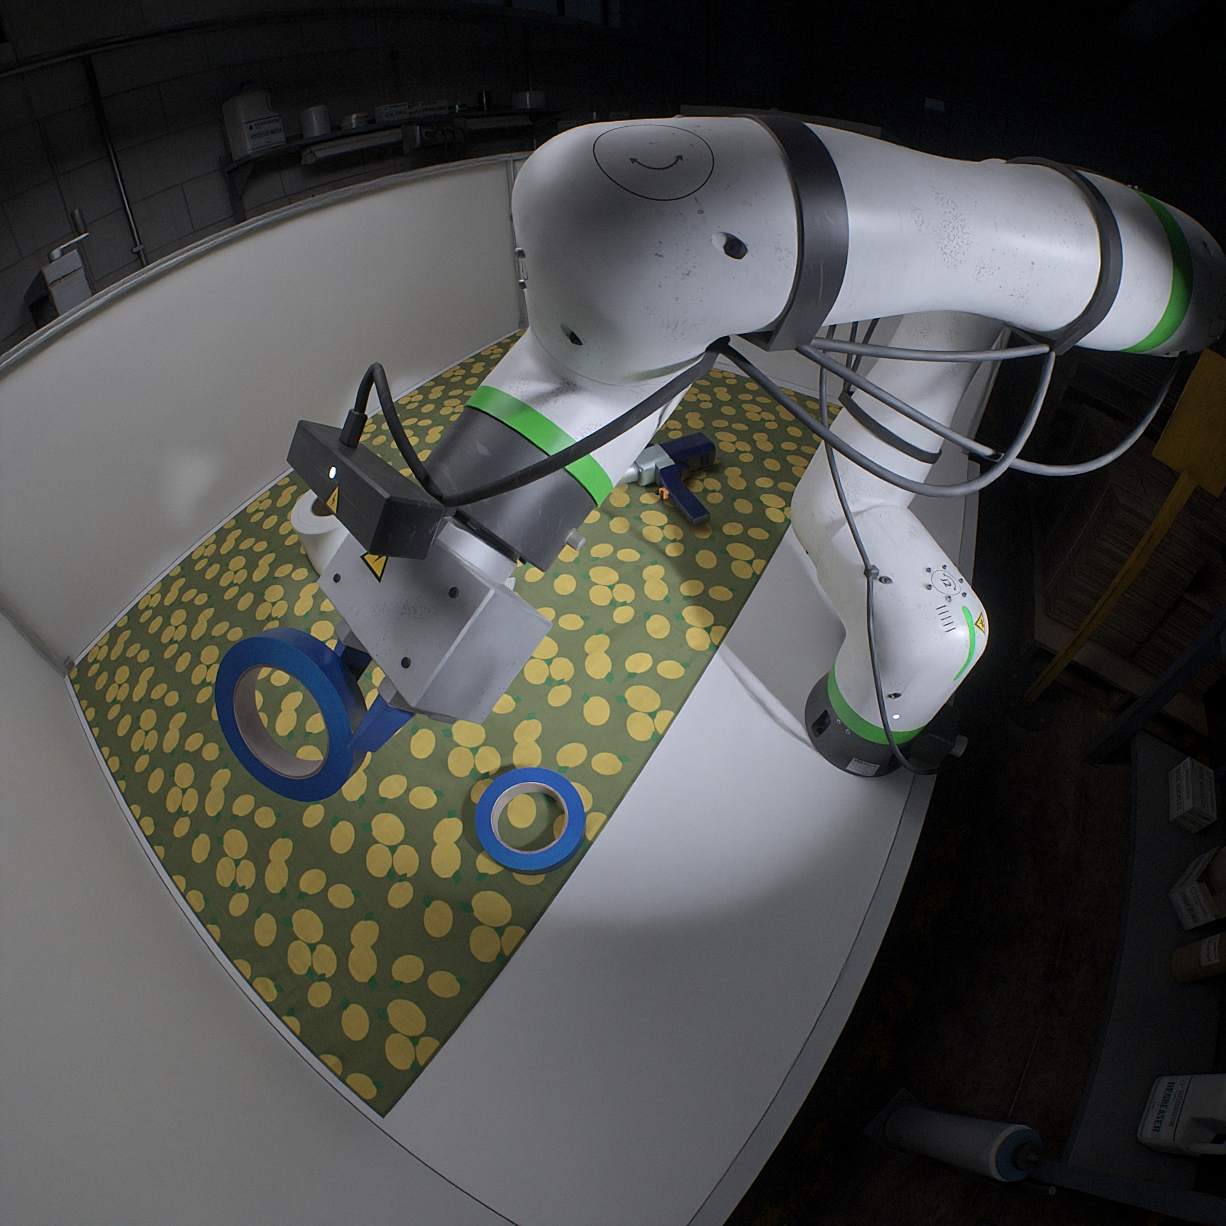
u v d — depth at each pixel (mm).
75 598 707
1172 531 1112
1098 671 1450
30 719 446
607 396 275
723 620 752
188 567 879
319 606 794
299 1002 426
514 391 277
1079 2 1951
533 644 314
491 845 534
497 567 309
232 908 487
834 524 546
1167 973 706
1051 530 1814
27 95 479
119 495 733
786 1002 433
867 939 468
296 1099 300
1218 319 176
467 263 1228
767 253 166
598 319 193
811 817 564
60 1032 149
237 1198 142
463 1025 429
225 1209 128
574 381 269
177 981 328
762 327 209
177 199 1107
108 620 788
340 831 563
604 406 281
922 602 443
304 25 1005
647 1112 369
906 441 478
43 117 558
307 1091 326
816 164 146
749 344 1224
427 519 220
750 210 154
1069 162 3538
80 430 612
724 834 559
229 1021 342
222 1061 271
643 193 148
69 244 503
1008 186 159
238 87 1005
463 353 1383
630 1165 331
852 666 526
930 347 425
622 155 144
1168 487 1301
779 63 3903
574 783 605
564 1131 357
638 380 251
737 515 897
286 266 828
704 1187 310
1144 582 1268
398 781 607
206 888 499
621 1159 336
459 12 1418
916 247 168
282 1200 165
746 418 1111
